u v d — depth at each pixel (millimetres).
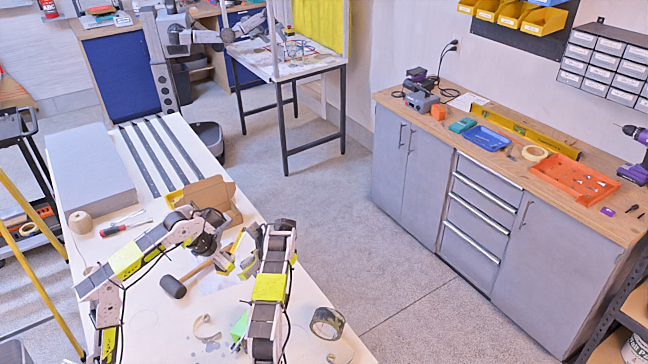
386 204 2885
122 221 1891
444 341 2239
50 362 2194
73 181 1988
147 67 4036
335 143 3833
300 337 1410
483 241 2241
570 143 2019
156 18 2843
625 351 2016
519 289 2105
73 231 1808
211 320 1470
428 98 2306
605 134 1966
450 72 2632
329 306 1506
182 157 2295
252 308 928
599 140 1999
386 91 2559
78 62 4260
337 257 2731
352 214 3059
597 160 1935
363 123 3655
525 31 1938
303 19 3577
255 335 877
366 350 1368
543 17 2000
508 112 2276
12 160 3727
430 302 2438
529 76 2190
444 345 2221
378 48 3142
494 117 2210
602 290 1732
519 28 2135
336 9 3106
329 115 4113
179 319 1477
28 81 4109
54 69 4177
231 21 4256
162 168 2211
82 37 3607
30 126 4213
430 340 2246
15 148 3886
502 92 2362
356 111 3684
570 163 1910
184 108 4451
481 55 2396
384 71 3174
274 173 3484
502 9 2054
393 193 2766
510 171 1882
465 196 2240
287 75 2961
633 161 1903
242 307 1511
